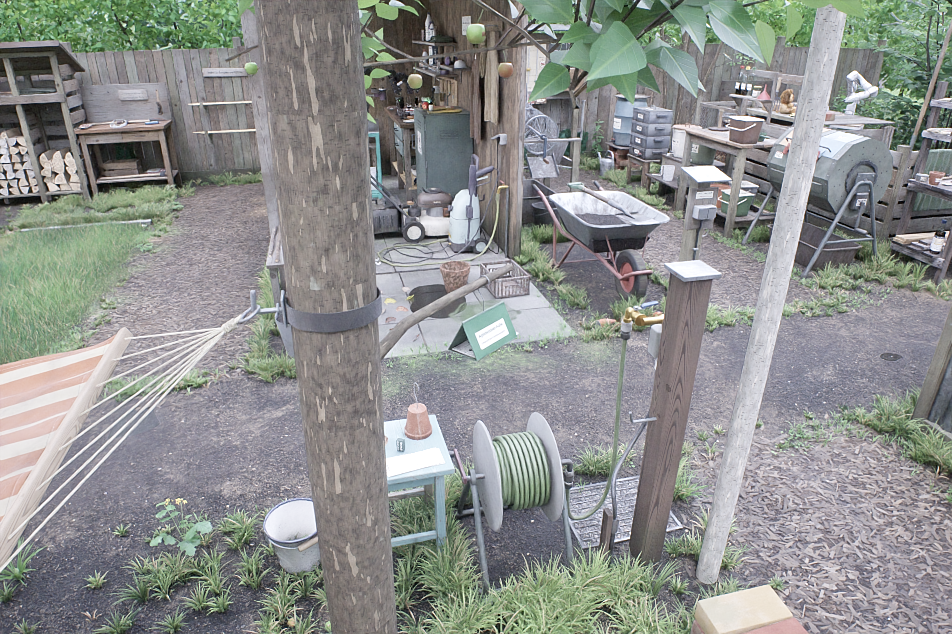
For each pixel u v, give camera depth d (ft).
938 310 13.734
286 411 10.125
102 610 6.577
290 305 3.797
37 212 21.152
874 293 14.613
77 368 4.818
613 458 7.354
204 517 7.915
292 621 6.425
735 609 5.563
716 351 11.997
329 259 3.522
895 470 8.714
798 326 12.980
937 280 14.966
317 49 3.065
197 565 7.176
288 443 9.340
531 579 6.738
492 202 17.791
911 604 6.623
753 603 5.619
